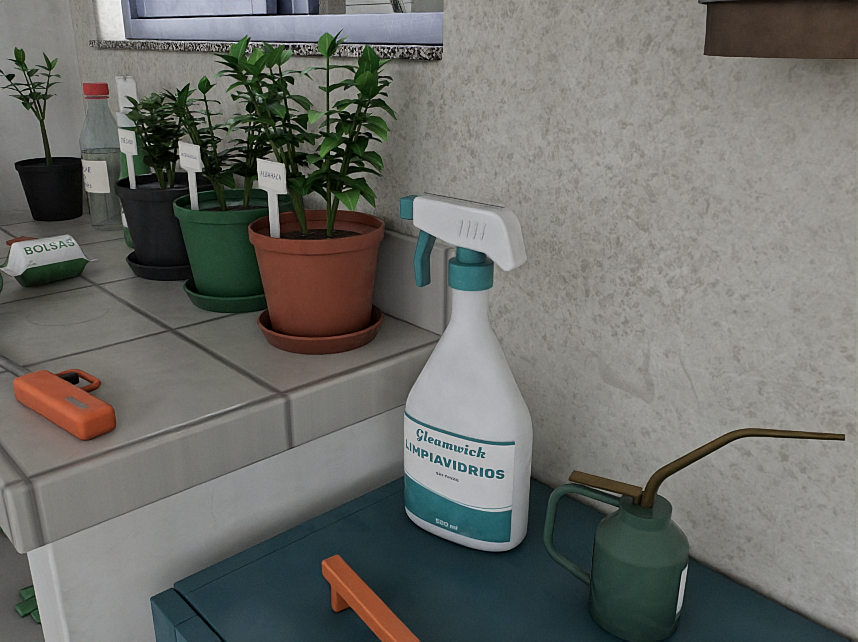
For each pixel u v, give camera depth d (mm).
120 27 1273
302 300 713
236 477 644
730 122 521
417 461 620
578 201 628
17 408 625
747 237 531
